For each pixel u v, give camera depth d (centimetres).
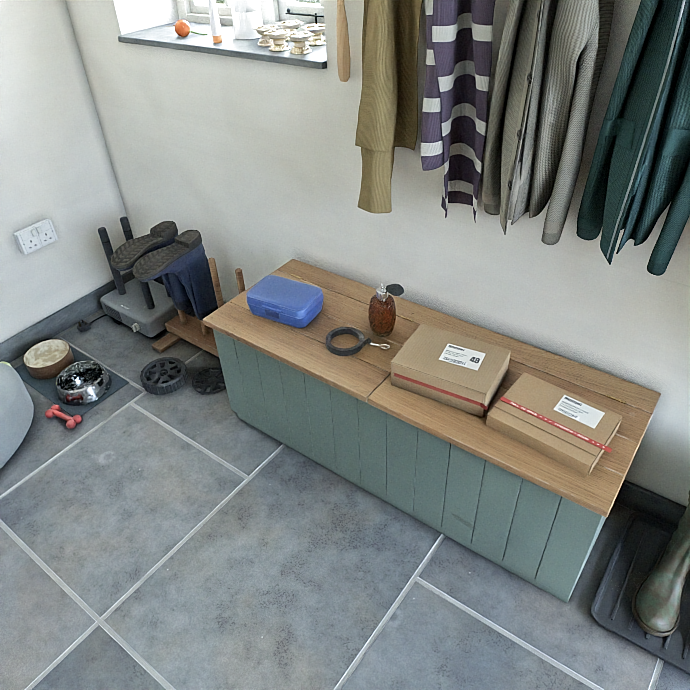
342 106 158.5
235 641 145.7
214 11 171.3
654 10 91.9
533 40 104.4
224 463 191.7
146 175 233.0
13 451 195.1
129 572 161.7
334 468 185.1
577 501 121.9
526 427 132.5
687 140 101.4
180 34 186.4
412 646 143.1
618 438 133.4
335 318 174.4
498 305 162.6
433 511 160.7
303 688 136.4
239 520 174.0
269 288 174.8
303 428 179.3
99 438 202.1
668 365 140.9
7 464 194.2
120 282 251.1
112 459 194.4
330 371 155.7
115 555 166.1
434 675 137.5
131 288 258.7
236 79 176.4
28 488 185.9
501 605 150.3
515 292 156.9
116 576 160.9
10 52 197.0
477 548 160.9
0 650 145.2
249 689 136.6
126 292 256.3
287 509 176.5
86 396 214.0
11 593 157.5
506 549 149.8
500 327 166.3
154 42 186.4
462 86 130.5
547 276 148.4
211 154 202.1
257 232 209.7
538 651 140.9
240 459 192.5
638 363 145.6
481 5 111.4
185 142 207.1
